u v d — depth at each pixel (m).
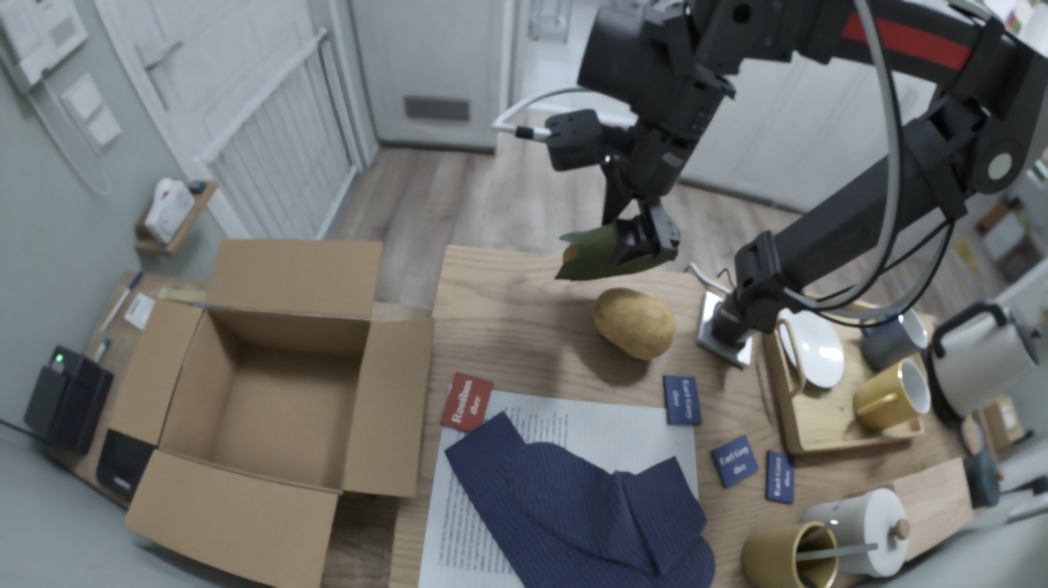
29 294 0.256
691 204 2.003
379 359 0.364
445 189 1.801
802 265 0.300
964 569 0.178
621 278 0.485
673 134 0.255
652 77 0.214
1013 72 0.090
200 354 0.353
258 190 0.995
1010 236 2.607
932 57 0.124
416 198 1.745
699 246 1.826
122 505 0.305
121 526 0.234
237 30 0.758
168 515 0.223
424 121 1.775
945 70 0.124
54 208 0.295
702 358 0.436
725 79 0.230
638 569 0.298
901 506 0.243
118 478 0.293
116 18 0.316
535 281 0.464
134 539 0.224
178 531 0.217
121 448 0.315
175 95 0.605
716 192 2.113
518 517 0.315
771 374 0.435
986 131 0.124
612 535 0.298
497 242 1.656
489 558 0.295
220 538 0.229
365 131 1.710
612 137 0.275
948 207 0.179
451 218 1.700
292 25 1.025
